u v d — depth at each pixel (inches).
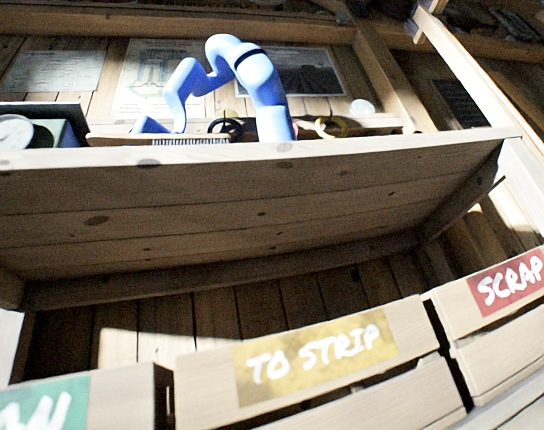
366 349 16.95
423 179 34.74
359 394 15.20
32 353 26.97
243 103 61.30
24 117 21.90
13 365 23.71
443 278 43.19
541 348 19.28
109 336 30.30
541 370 17.79
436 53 97.27
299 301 39.49
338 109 67.62
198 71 41.16
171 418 17.00
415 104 67.01
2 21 52.62
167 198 23.76
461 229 49.25
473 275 22.19
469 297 20.87
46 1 57.24
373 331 17.79
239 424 22.98
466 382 17.33
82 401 11.80
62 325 29.45
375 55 75.65
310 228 36.05
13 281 26.19
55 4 57.40
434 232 45.08
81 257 27.48
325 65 76.61
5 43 53.18
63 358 27.56
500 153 34.24
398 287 44.39
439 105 78.98
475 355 18.05
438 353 19.83
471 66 42.97
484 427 14.42
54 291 29.12
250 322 35.96
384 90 71.30
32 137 21.10
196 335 33.21
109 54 59.60
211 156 22.17
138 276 33.11
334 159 26.07
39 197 19.37
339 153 25.78
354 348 16.85
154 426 12.10
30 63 51.81
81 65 55.32
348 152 26.10
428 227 46.39
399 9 102.75
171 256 32.41
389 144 27.99
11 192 18.18
